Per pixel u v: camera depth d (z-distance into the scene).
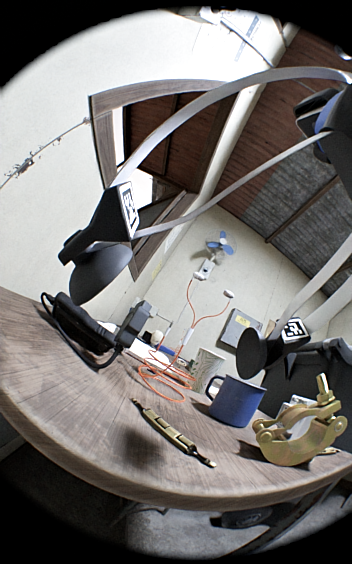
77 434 0.057
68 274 0.343
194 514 0.258
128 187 0.055
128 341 0.195
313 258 1.828
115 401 0.134
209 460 0.089
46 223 0.204
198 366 0.389
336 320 1.883
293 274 2.041
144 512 0.206
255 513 0.197
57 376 0.103
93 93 0.102
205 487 0.055
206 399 0.337
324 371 0.492
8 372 0.053
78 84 0.069
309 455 0.091
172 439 0.107
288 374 0.735
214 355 0.391
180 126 1.299
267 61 0.260
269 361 0.110
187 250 1.770
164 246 1.236
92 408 0.097
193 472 0.071
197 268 1.739
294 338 0.091
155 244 1.037
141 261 0.987
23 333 0.111
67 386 0.101
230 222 2.017
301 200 1.353
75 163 0.186
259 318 1.746
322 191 1.090
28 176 0.118
